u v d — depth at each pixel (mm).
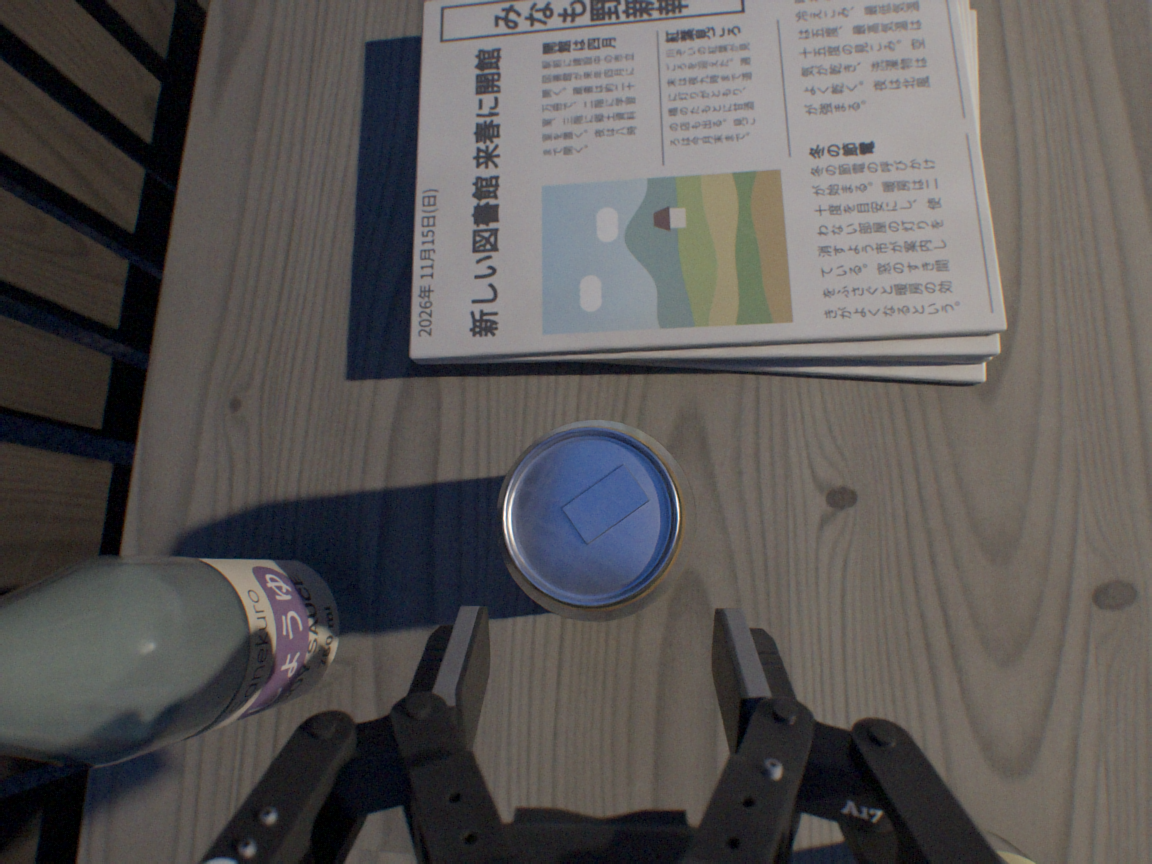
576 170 341
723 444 336
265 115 402
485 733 323
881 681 308
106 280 409
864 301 313
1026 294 333
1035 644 304
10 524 324
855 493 324
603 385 348
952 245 313
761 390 338
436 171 350
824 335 312
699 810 306
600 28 355
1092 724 295
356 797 143
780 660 171
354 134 392
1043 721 297
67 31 376
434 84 360
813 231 321
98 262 403
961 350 311
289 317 375
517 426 349
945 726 302
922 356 315
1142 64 347
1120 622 301
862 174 324
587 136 344
